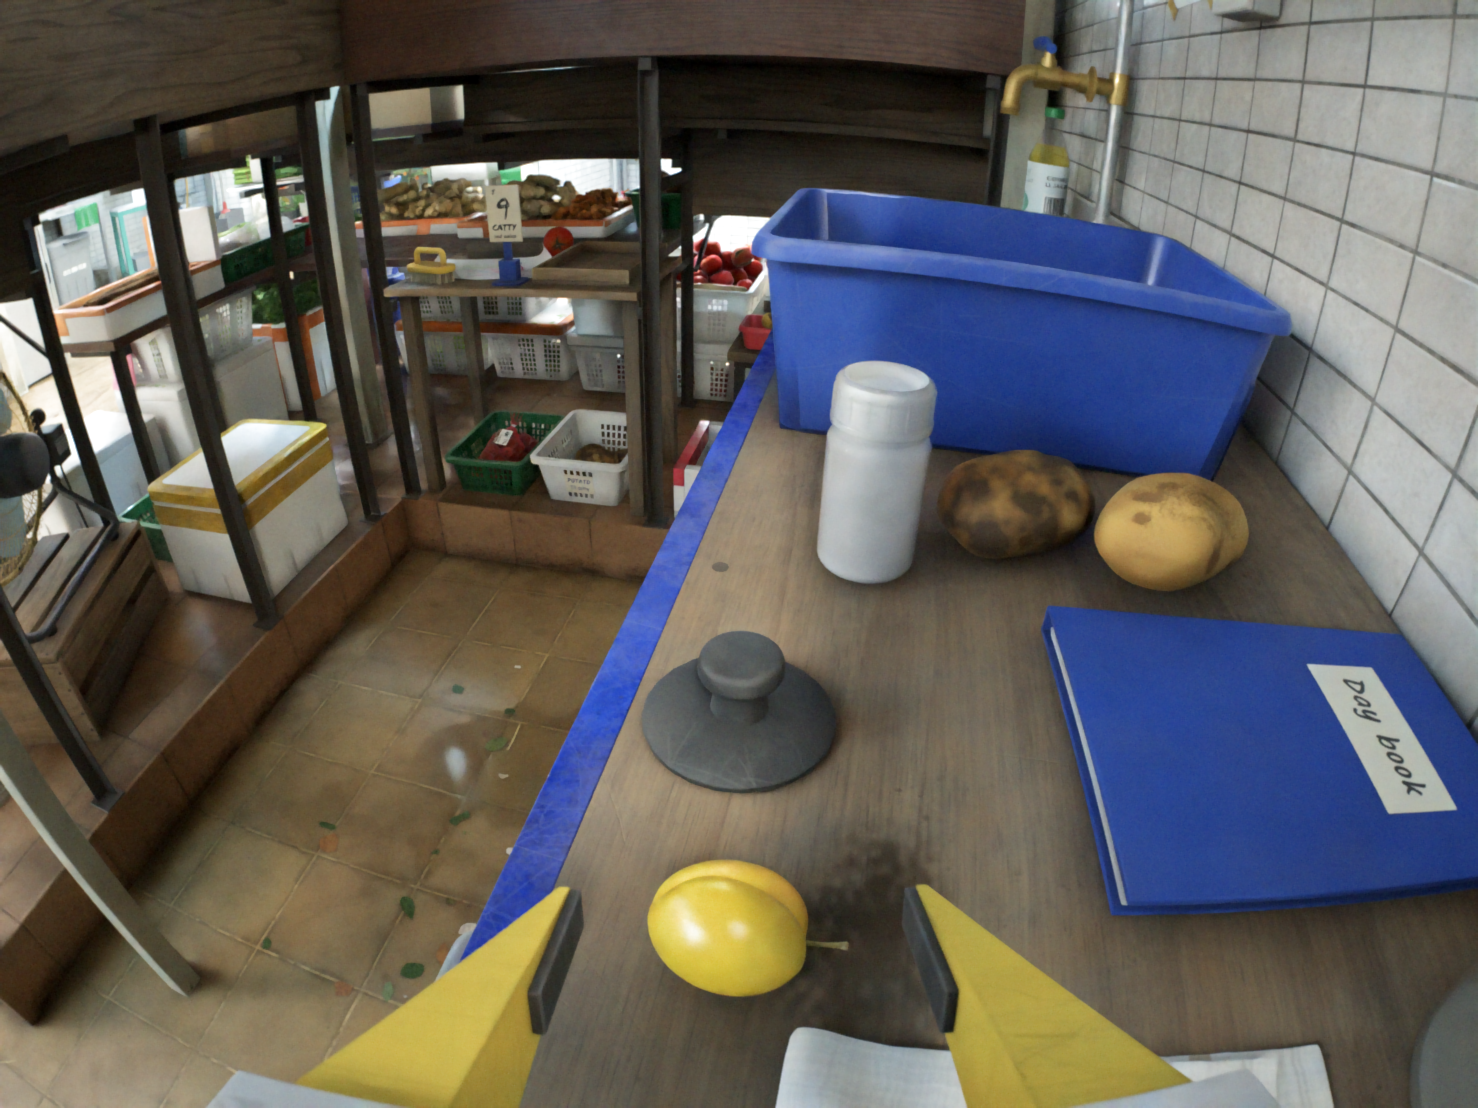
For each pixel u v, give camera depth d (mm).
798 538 408
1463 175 275
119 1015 871
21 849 932
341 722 1447
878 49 1141
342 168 1754
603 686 313
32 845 944
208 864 1136
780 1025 197
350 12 1243
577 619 1741
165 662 1343
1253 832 225
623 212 2184
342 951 1037
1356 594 367
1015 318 430
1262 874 210
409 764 1369
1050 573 384
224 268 1863
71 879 935
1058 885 232
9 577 1113
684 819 259
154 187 998
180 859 1135
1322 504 447
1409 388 347
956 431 486
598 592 1826
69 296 4341
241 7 1001
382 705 1494
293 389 2336
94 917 976
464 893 1147
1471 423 290
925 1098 172
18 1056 762
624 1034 194
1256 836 223
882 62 1173
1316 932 202
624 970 211
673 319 1831
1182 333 408
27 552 1201
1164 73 746
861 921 225
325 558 1661
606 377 2431
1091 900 226
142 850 1100
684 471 1739
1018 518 366
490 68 1413
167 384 1856
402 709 1487
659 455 1714
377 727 1442
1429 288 321
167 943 892
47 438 1275
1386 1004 174
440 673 1580
